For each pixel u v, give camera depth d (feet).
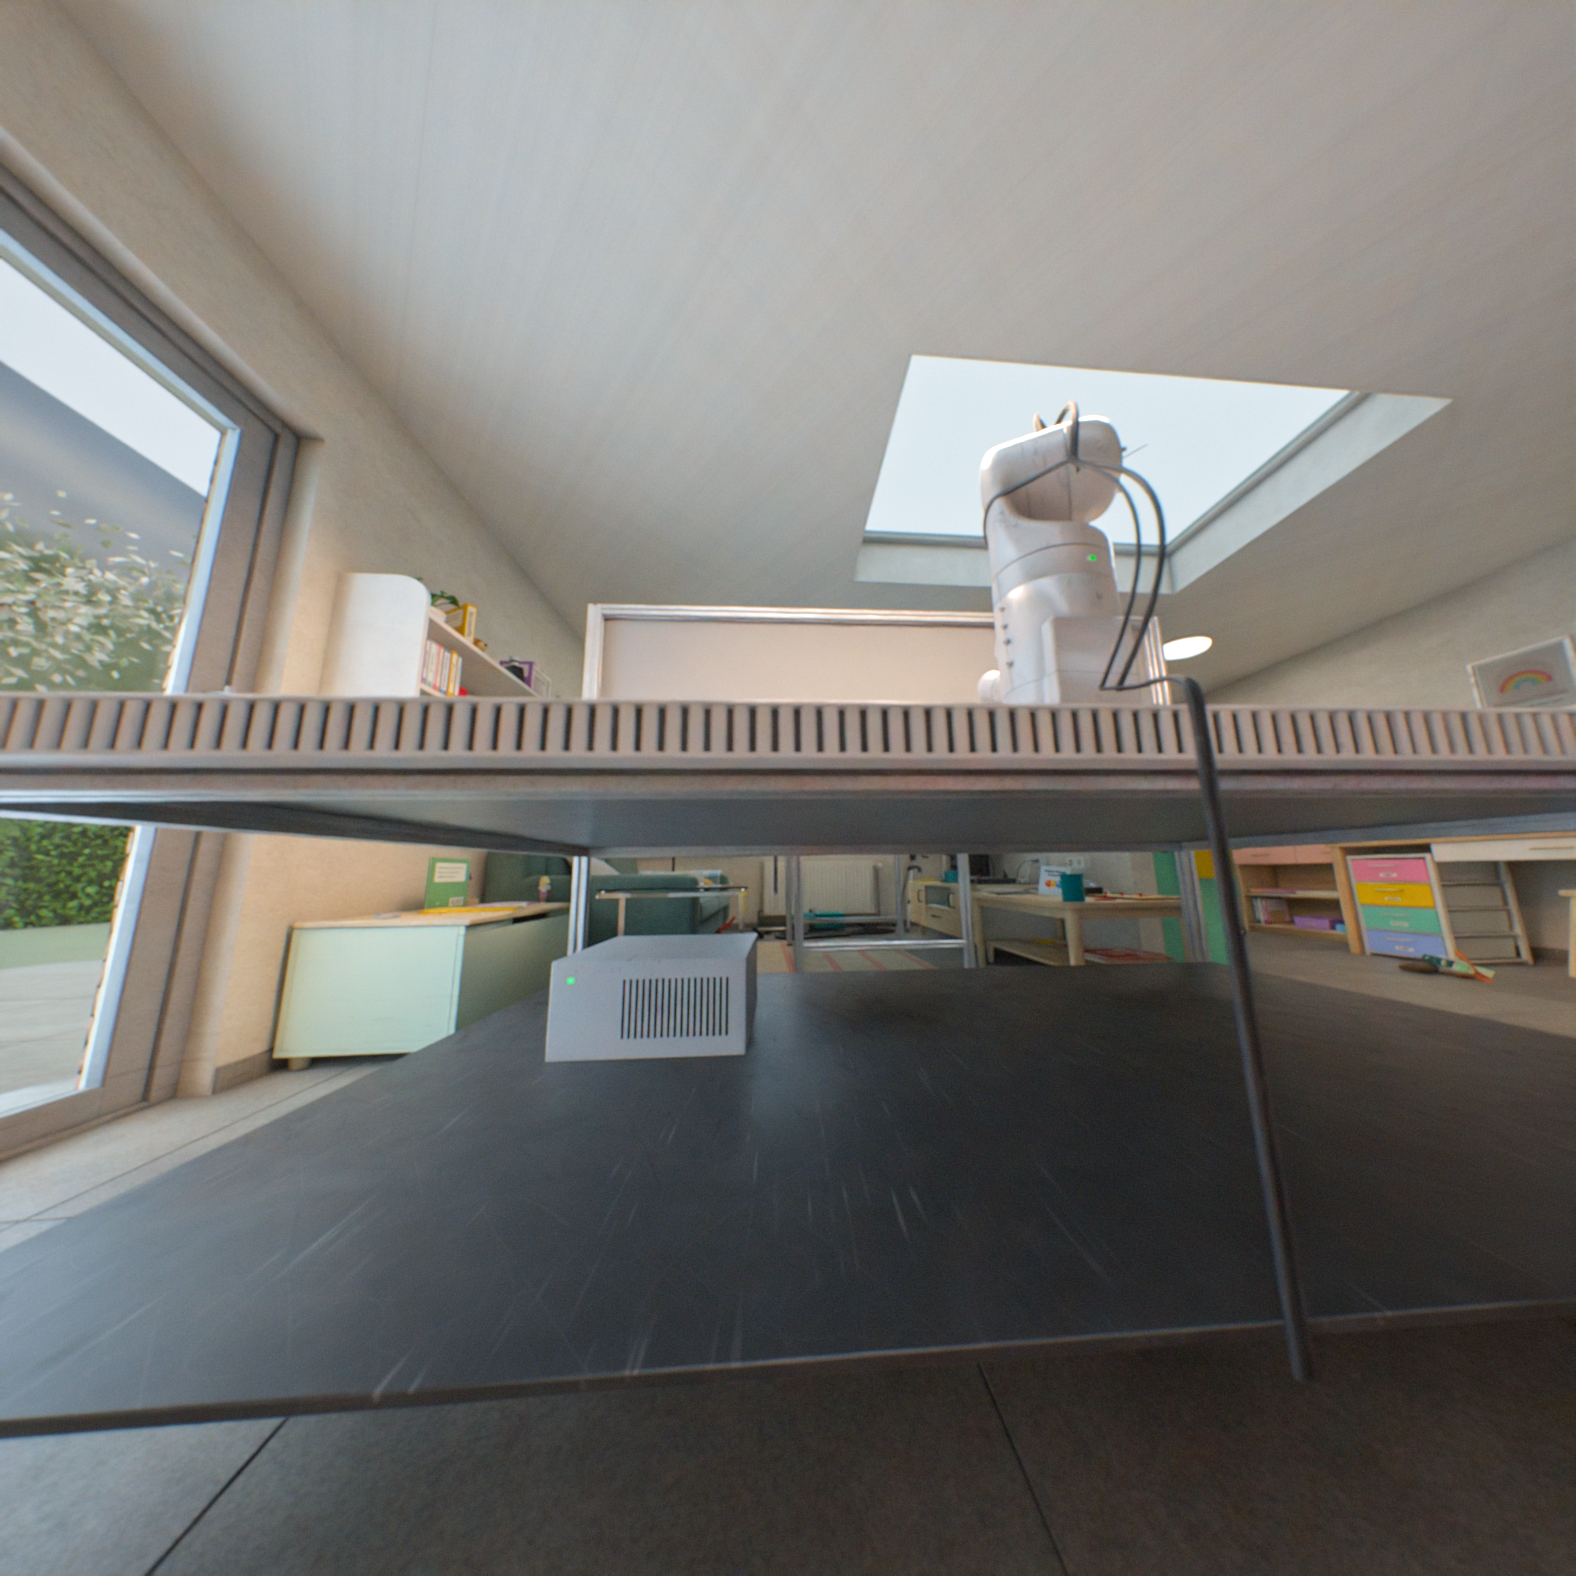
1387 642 10.266
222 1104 3.483
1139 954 6.112
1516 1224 1.334
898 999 3.756
